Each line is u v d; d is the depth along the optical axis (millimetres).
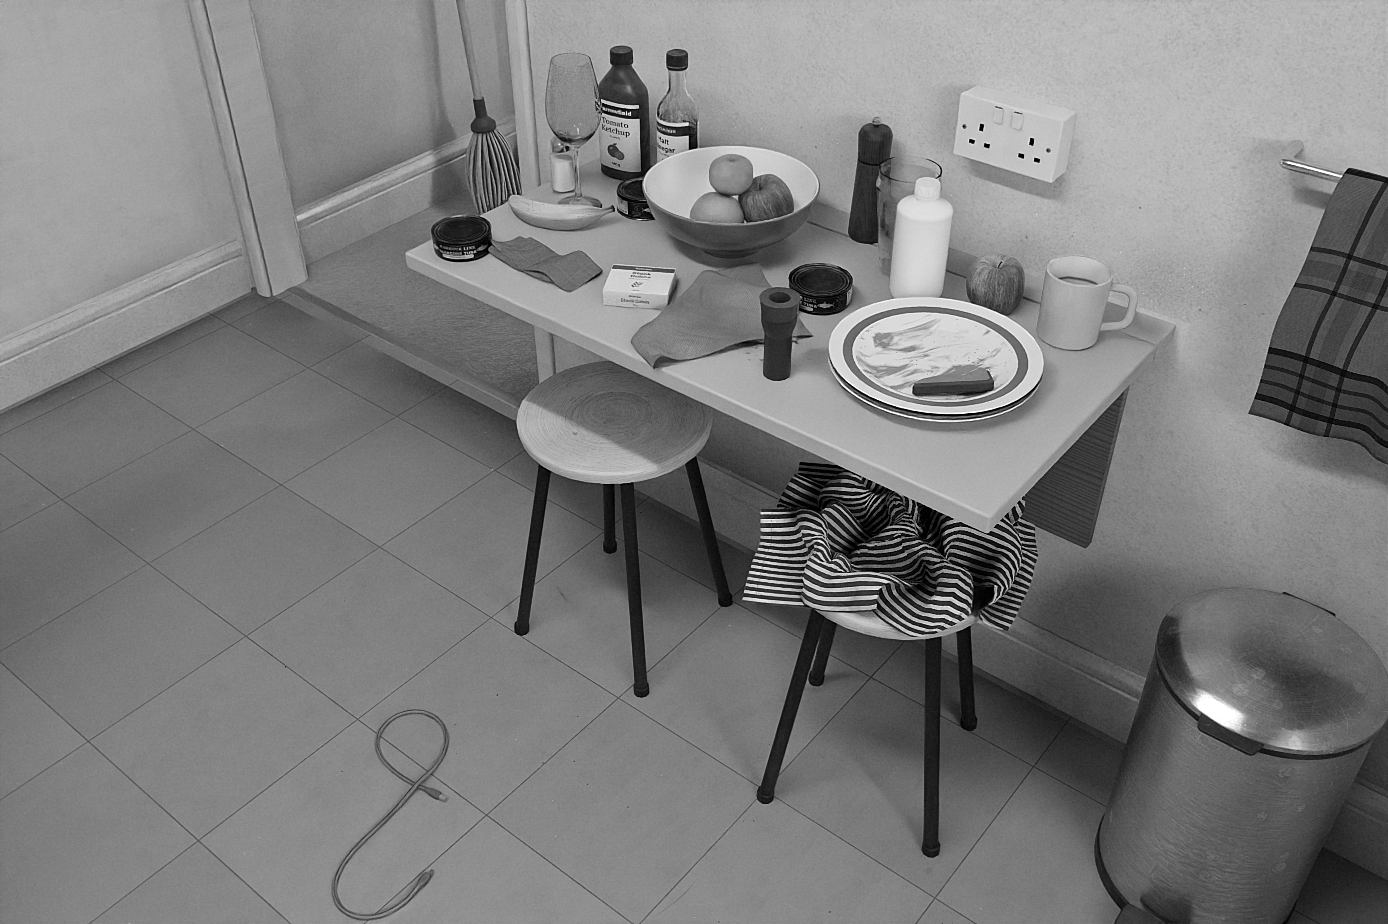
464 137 3632
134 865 1915
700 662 2235
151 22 2786
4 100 2608
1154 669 1675
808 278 1727
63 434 2769
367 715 2144
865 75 1808
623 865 1912
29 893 1879
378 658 2246
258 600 2362
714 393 1570
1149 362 1652
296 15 3059
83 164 2789
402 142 3463
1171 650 1640
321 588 2386
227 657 2249
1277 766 1553
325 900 1867
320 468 2672
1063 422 1516
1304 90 1450
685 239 1761
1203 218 1596
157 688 2193
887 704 2158
